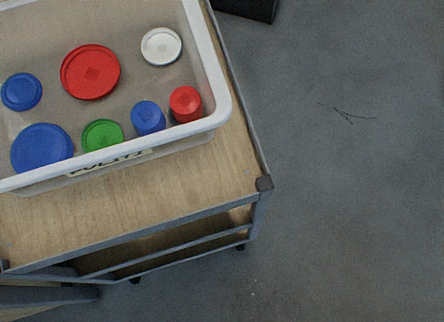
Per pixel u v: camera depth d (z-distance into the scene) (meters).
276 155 1.736
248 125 0.815
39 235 0.787
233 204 0.786
